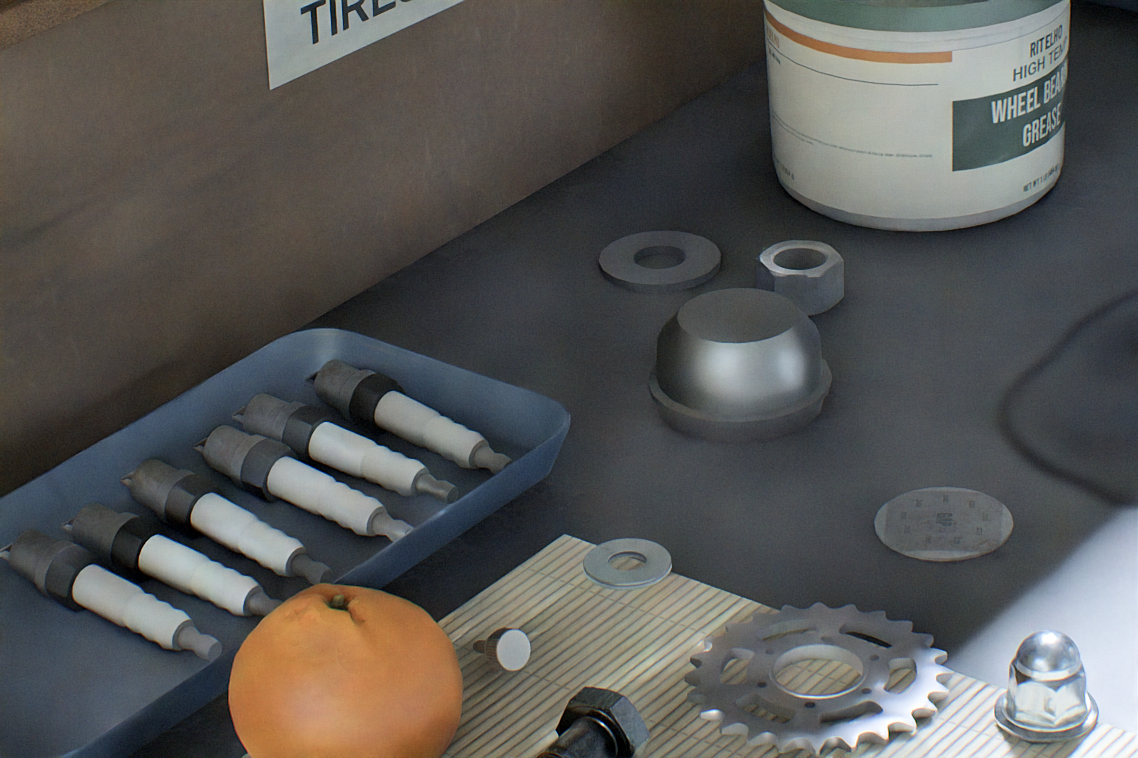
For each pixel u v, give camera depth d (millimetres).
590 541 963
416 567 954
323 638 824
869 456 1001
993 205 1140
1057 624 908
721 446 1012
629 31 1213
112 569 953
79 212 1001
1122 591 922
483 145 1157
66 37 981
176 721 877
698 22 1248
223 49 1038
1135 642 897
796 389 1013
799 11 1120
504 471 964
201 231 1048
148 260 1031
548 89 1181
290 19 1060
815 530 963
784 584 936
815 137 1142
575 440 1019
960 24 1101
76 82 988
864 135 1129
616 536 965
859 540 956
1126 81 1254
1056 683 844
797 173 1158
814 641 891
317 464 1002
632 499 985
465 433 995
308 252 1093
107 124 1003
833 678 882
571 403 1042
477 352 1077
